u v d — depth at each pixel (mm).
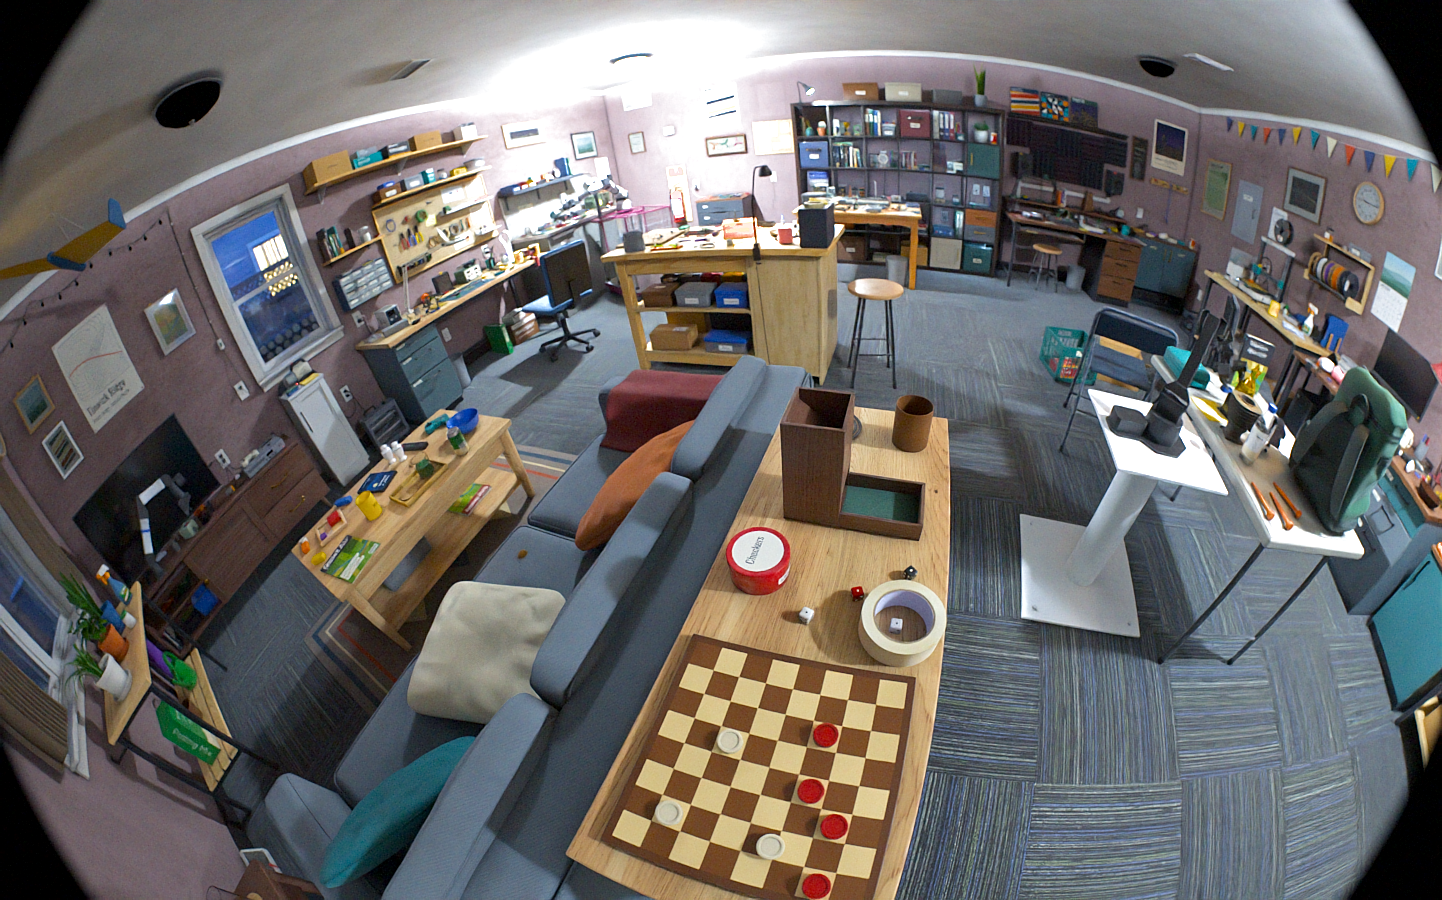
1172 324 3056
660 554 840
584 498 1531
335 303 2442
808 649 538
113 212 423
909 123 3444
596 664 673
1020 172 3328
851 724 440
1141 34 1124
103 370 886
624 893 566
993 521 1711
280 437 2123
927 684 470
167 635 1146
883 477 716
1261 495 652
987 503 1794
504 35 1715
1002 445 2071
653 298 2775
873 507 704
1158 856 531
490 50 1889
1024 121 3164
